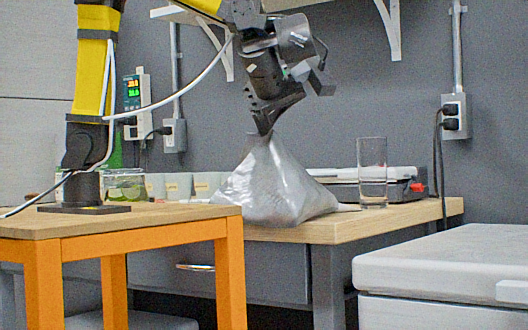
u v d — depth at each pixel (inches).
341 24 71.50
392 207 55.98
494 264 38.89
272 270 51.95
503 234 51.50
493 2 62.06
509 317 38.23
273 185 46.70
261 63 43.61
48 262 36.30
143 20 88.88
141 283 60.64
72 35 88.07
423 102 66.53
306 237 47.30
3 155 80.06
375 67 69.41
